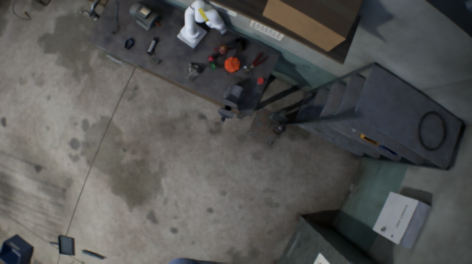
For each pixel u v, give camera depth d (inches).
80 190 140.62
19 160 139.03
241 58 109.91
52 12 141.24
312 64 106.31
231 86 109.03
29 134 139.63
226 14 97.20
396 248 90.70
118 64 142.70
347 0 51.59
